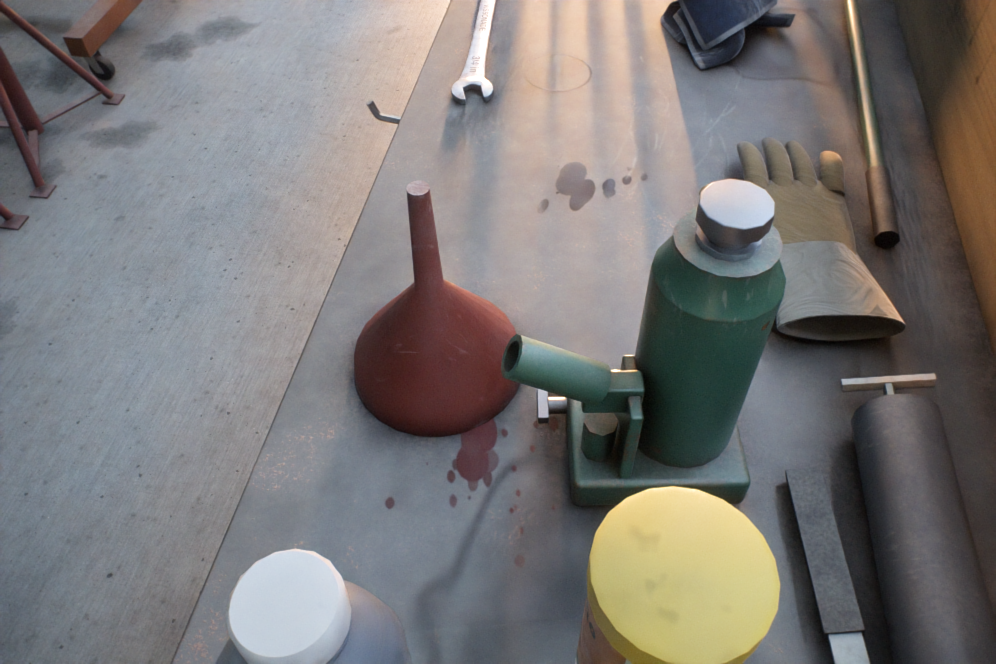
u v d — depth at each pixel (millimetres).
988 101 680
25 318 1815
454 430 577
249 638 264
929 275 675
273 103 2343
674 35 922
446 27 946
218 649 484
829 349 626
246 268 1907
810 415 586
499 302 663
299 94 2370
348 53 2511
